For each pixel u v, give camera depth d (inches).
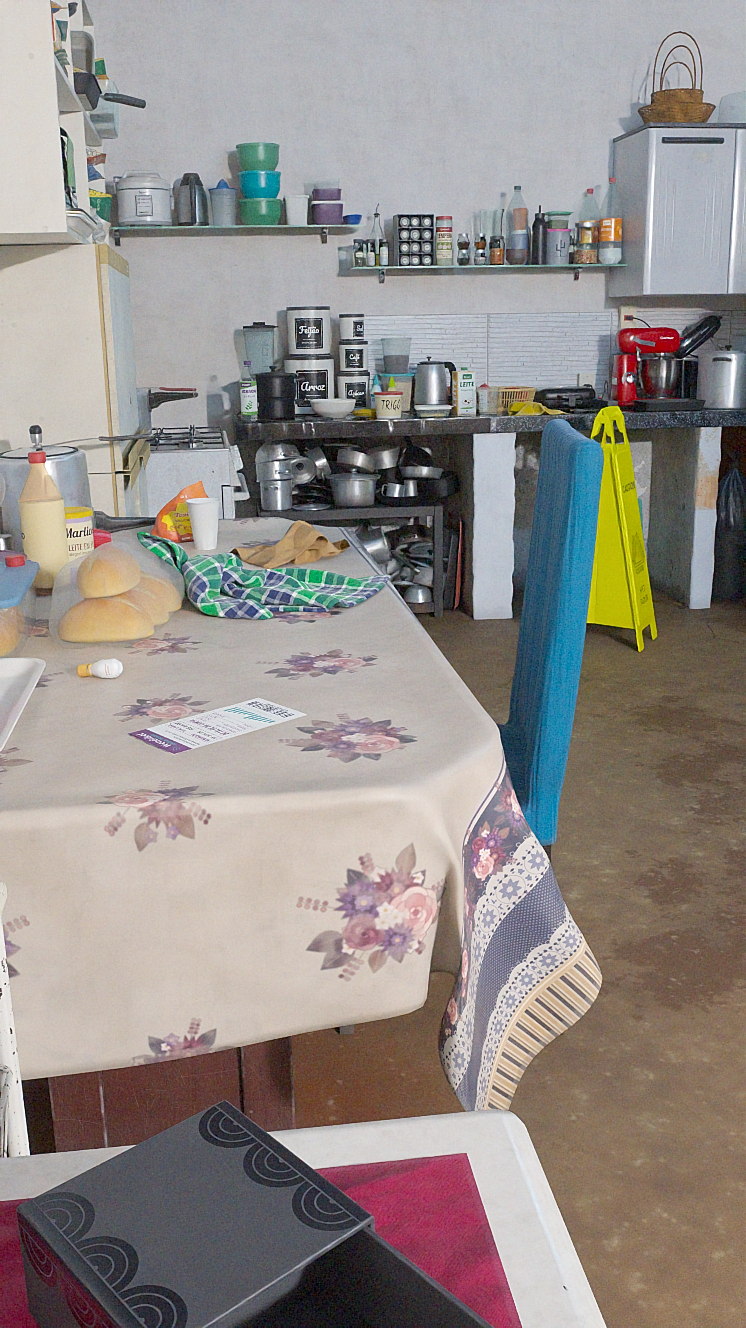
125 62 199.37
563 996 58.39
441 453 224.61
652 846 119.51
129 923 50.99
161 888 50.75
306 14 201.08
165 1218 17.76
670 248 201.97
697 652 188.13
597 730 153.42
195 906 51.18
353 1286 18.23
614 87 210.96
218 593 85.05
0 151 96.52
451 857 51.98
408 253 207.12
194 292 210.95
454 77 206.97
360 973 52.68
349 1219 17.68
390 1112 79.95
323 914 51.82
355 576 94.74
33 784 53.26
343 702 63.99
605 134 212.96
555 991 58.39
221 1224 17.62
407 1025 89.87
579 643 79.15
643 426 204.79
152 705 64.08
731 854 117.37
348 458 207.08
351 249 212.53
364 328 216.25
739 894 109.21
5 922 50.40
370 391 219.51
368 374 212.34
